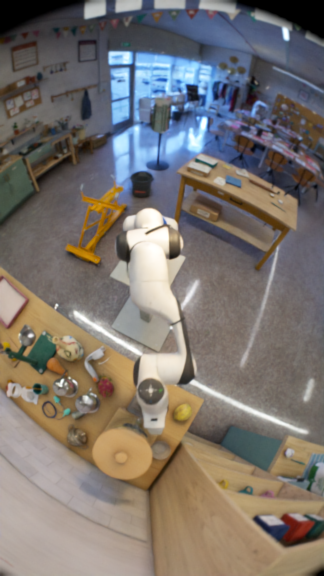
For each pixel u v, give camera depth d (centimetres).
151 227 65.0
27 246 237.3
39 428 80.8
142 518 47.1
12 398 87.6
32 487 36.3
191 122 467.5
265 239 223.0
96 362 100.6
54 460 61.2
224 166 191.1
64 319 108.3
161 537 32.6
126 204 272.0
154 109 211.2
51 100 194.3
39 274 221.1
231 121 328.7
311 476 67.5
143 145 361.2
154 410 51.7
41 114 204.5
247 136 284.8
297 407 174.0
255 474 85.3
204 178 176.1
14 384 84.4
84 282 219.7
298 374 189.5
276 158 263.2
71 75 171.6
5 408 72.8
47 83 153.7
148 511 55.0
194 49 284.5
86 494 49.3
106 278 222.9
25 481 36.9
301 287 235.5
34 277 219.3
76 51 119.4
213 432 165.8
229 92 443.0
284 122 513.1
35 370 95.8
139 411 91.9
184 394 96.7
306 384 184.5
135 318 205.6
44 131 234.4
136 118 429.0
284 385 184.7
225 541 17.2
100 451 49.9
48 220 256.7
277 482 60.0
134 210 267.3
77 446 82.0
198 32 140.0
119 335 199.3
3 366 94.1
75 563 12.8
